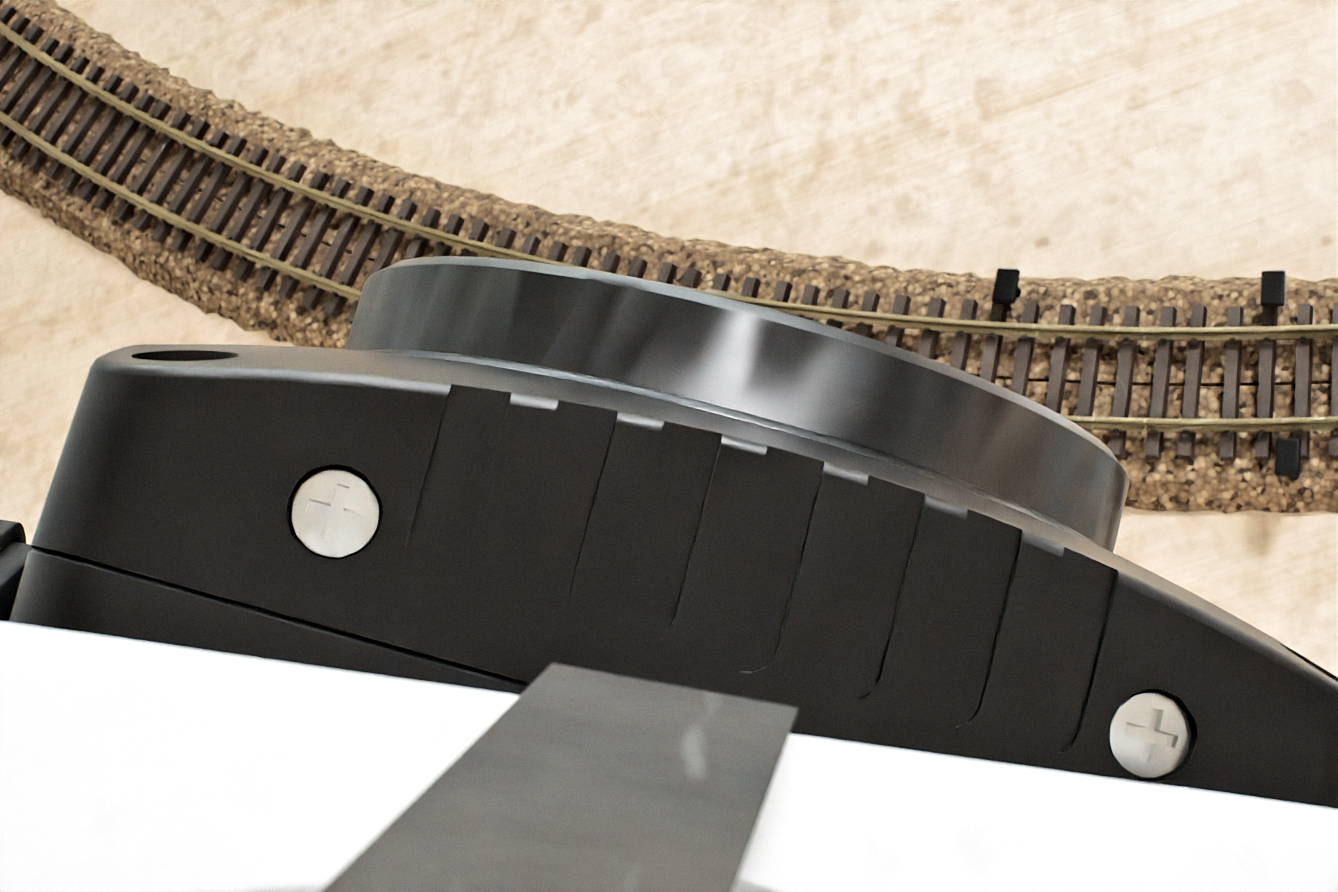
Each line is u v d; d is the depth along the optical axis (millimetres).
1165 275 464
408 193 537
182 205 561
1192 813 93
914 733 131
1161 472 447
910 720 131
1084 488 155
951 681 132
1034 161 483
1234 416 442
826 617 132
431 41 555
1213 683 133
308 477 132
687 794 80
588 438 132
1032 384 463
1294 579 435
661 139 521
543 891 66
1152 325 457
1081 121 482
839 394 145
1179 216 467
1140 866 86
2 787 78
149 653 94
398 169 545
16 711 85
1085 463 155
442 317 153
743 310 145
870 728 131
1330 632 429
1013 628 133
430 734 89
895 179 495
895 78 502
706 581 131
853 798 89
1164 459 447
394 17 562
